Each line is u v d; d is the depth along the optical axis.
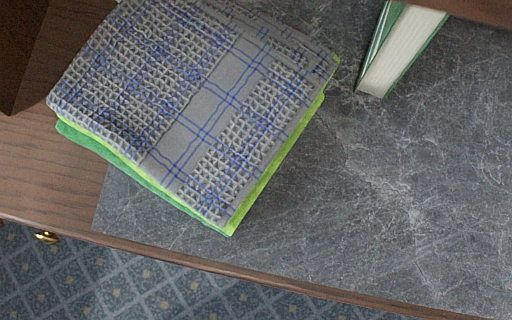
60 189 0.486
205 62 0.472
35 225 0.479
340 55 0.519
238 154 0.452
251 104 0.462
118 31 0.475
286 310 1.129
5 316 1.117
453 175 0.491
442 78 0.515
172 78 0.468
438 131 0.501
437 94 0.510
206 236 0.476
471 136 0.500
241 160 0.450
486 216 0.481
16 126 0.501
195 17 0.482
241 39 0.477
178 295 1.135
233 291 1.138
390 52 0.412
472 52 0.522
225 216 0.437
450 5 0.155
